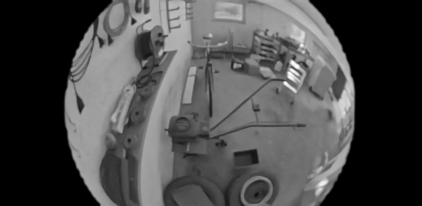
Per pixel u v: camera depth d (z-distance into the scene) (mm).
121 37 345
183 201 738
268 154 1397
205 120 1778
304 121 1683
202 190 842
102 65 267
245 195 823
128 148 321
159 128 1074
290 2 362
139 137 377
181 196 774
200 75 2458
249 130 1658
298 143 1423
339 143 904
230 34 2554
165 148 1181
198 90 2171
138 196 220
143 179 588
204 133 1054
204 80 2349
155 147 932
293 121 1707
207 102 1992
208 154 1455
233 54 3133
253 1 1606
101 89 298
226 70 2574
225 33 2730
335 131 1279
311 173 884
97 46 164
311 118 1710
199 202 744
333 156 827
